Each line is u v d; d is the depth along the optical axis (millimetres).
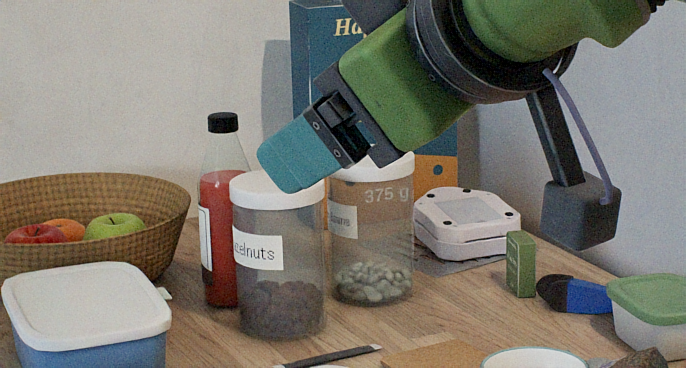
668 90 1511
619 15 518
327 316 1526
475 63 591
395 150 629
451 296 1572
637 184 1583
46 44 1745
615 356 1405
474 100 610
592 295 1502
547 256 1686
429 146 1825
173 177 1852
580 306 1509
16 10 1721
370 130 632
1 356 1449
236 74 1854
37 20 1734
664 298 1408
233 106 1863
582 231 601
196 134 1851
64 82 1765
